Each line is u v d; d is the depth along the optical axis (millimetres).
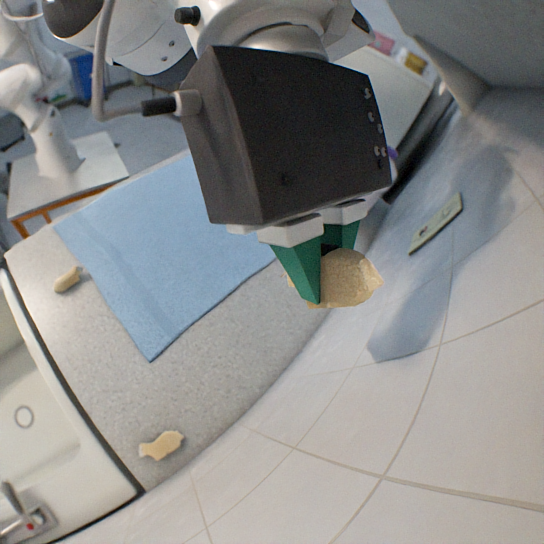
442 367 80
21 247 525
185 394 370
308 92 72
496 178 76
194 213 548
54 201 685
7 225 1765
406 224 322
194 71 75
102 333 424
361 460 90
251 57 64
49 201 678
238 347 404
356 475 83
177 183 601
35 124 552
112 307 442
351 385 171
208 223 532
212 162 96
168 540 143
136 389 376
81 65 2239
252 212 83
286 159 78
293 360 409
